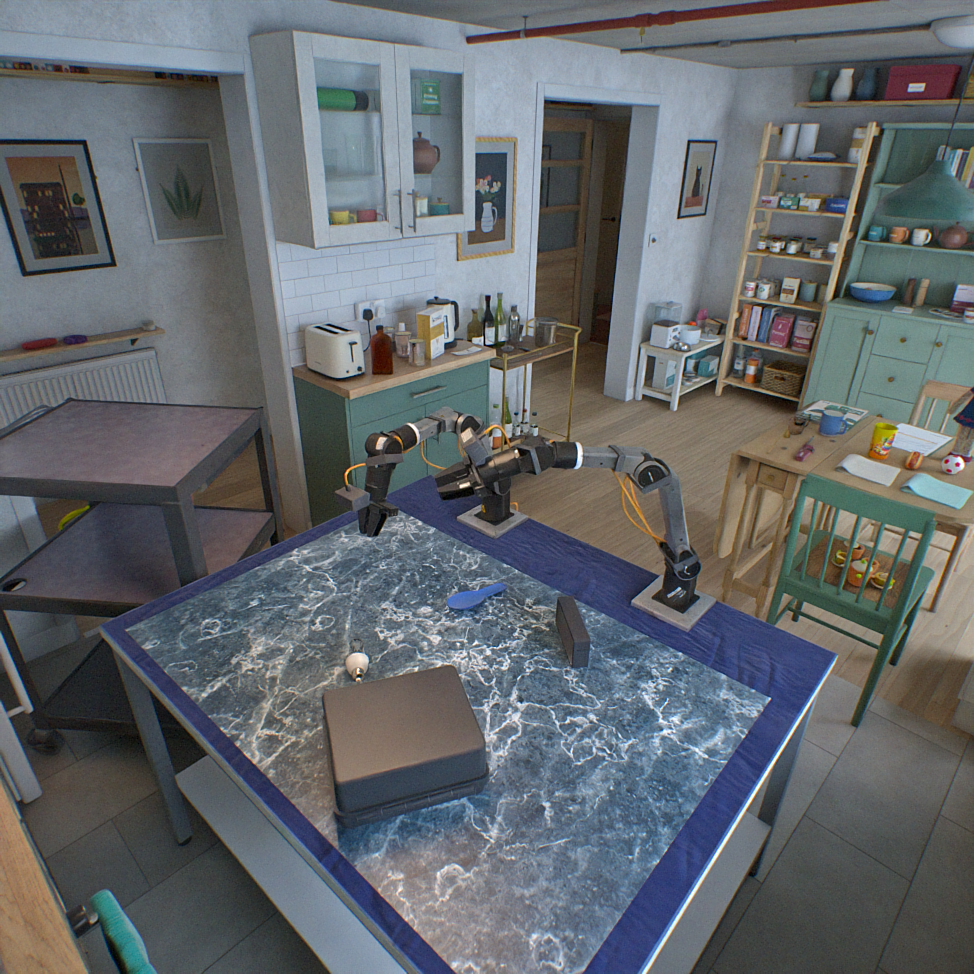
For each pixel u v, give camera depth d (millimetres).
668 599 1634
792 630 2823
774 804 1729
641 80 4091
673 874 1058
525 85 3438
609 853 1087
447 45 3027
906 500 2293
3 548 2406
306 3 2526
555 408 5102
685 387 5223
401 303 3322
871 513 2058
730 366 5568
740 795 1188
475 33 3113
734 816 1151
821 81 4390
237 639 1534
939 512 2223
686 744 1285
